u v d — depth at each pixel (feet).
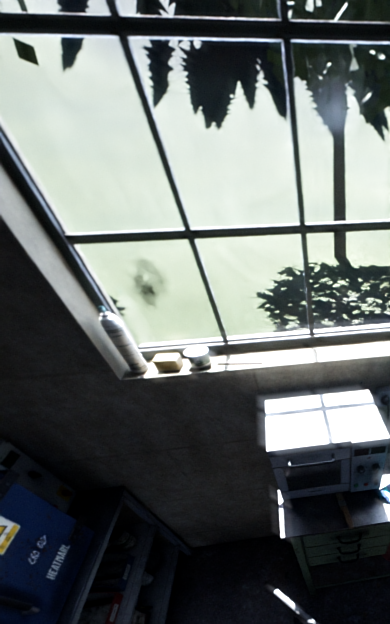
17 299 2.520
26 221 2.327
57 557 3.279
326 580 5.640
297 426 3.216
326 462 3.037
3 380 3.041
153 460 4.320
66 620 3.251
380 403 4.004
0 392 3.136
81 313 2.794
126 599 4.458
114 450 4.042
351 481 3.608
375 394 4.031
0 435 3.553
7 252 2.275
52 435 3.678
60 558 3.317
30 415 3.409
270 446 3.006
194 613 5.792
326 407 3.444
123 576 4.564
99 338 3.002
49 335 2.781
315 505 3.756
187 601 5.946
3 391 3.133
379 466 3.377
